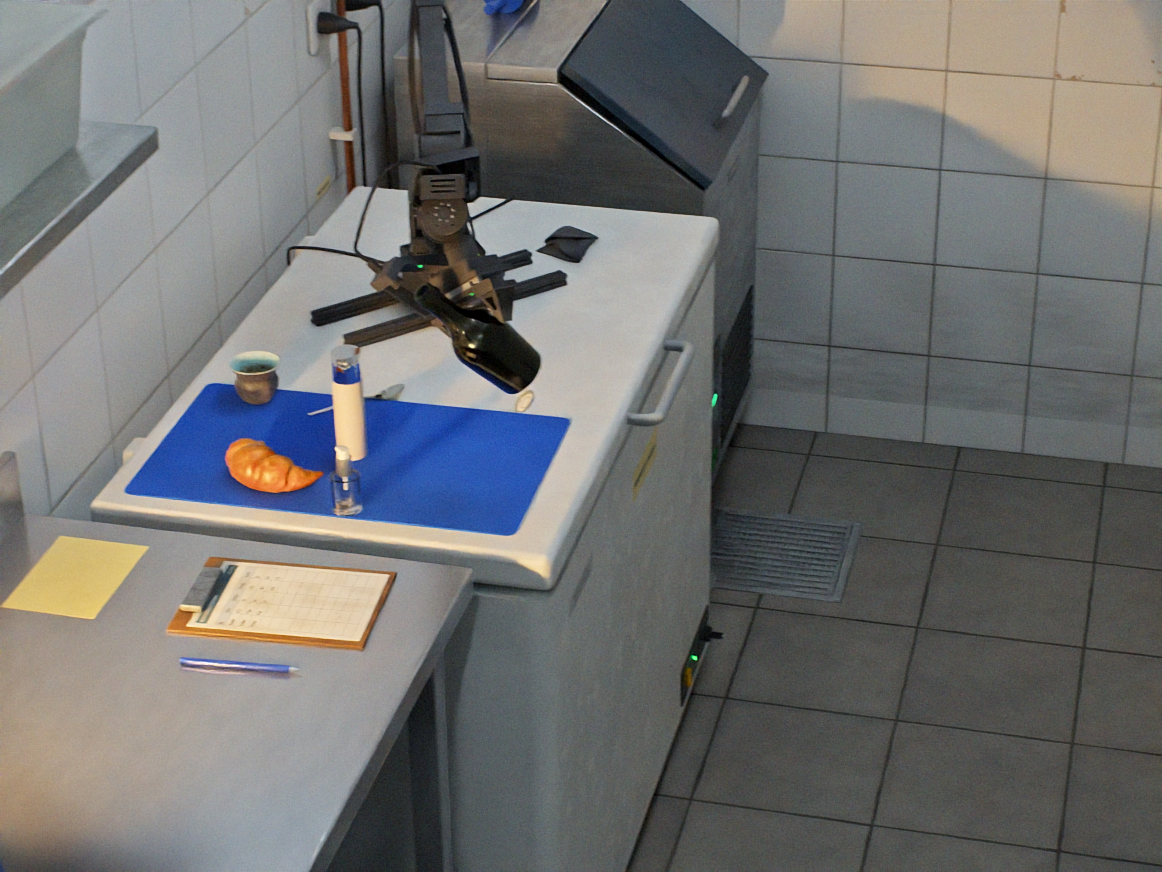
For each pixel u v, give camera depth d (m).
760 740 4.192
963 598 4.578
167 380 3.625
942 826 3.979
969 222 4.846
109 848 2.546
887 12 4.683
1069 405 4.982
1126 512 4.847
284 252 4.057
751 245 4.873
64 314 3.254
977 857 3.908
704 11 4.772
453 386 3.480
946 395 5.038
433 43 3.222
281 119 3.976
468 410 3.410
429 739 3.086
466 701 3.202
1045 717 4.241
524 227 3.964
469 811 3.289
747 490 4.941
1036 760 4.132
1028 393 4.991
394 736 2.765
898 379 5.047
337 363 3.218
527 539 3.109
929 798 4.044
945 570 4.665
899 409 5.080
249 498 3.204
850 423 5.123
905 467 5.016
